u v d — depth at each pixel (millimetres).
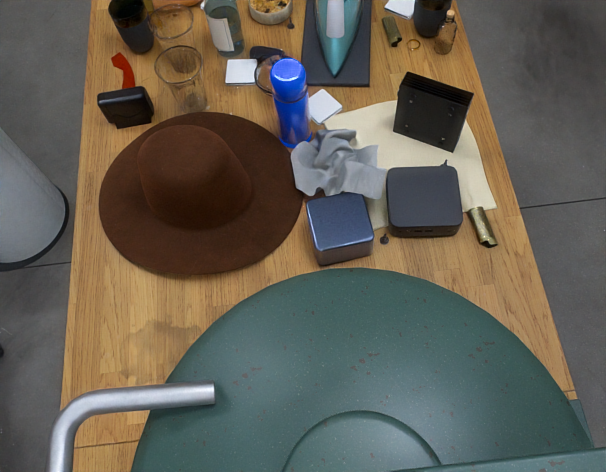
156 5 1289
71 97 2256
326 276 570
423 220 996
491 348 523
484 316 543
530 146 2025
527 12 2292
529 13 2289
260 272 1024
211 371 530
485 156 1096
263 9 1257
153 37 1244
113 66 1255
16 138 2187
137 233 1066
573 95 2106
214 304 1003
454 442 478
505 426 488
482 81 2160
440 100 988
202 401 499
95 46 1284
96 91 1228
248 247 1039
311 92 1189
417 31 1241
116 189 1112
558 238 1869
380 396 497
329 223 979
